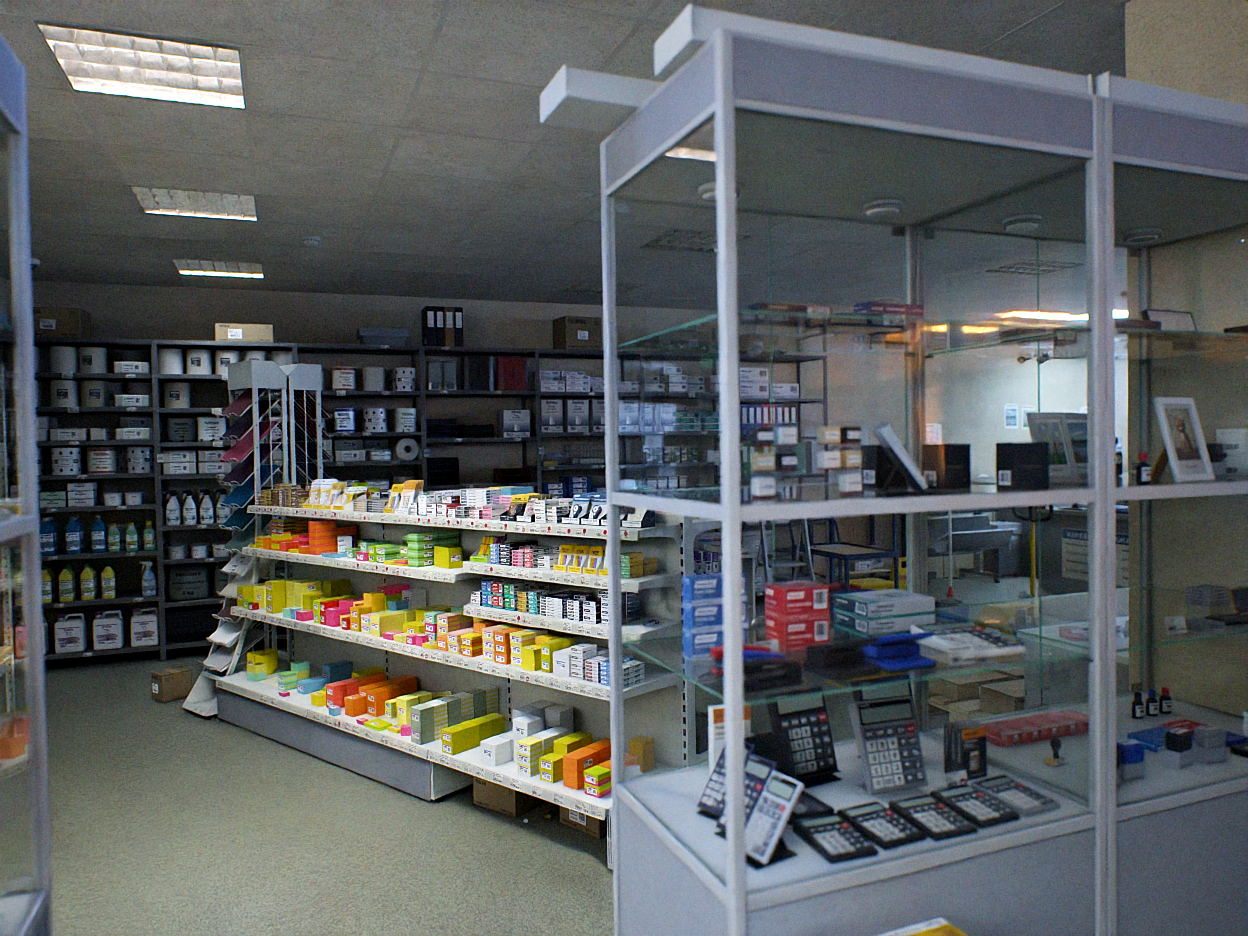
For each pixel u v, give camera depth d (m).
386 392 7.210
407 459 7.300
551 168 4.245
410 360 7.763
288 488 5.125
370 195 4.640
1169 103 1.898
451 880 3.193
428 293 7.614
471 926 2.883
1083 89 1.827
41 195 4.521
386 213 5.001
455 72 3.137
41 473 6.415
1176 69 2.560
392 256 6.126
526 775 3.532
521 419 7.660
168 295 7.053
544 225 5.341
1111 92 1.824
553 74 3.170
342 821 3.717
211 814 3.809
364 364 7.620
